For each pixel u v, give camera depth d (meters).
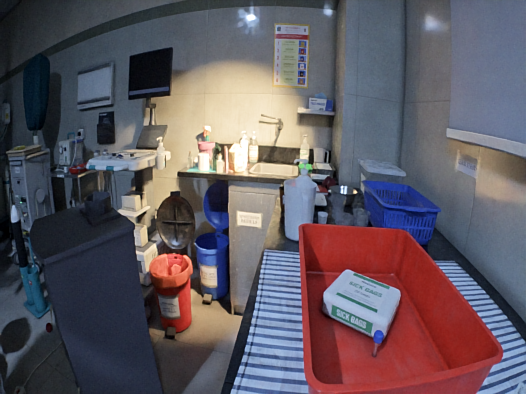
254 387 0.377
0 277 1.484
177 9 1.932
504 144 0.534
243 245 1.755
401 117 1.517
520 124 0.464
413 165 1.349
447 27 0.894
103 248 0.771
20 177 1.641
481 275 0.678
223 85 2.058
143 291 1.675
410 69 1.360
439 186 1.044
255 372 0.405
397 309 0.558
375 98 1.508
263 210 1.694
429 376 0.253
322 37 1.922
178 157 2.212
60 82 2.122
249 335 0.485
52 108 2.194
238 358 0.431
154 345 1.500
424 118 1.202
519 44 0.426
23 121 2.260
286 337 0.487
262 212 1.697
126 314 0.876
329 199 1.359
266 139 2.128
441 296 0.453
